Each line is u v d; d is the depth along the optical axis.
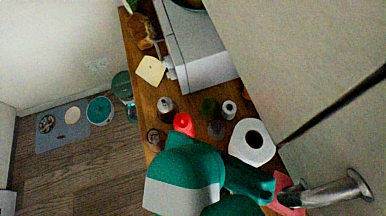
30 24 1.184
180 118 0.703
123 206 1.443
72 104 1.891
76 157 1.653
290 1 0.199
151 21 1.148
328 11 0.159
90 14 1.236
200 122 0.840
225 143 0.788
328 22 0.162
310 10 0.177
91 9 1.211
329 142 0.204
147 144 0.825
